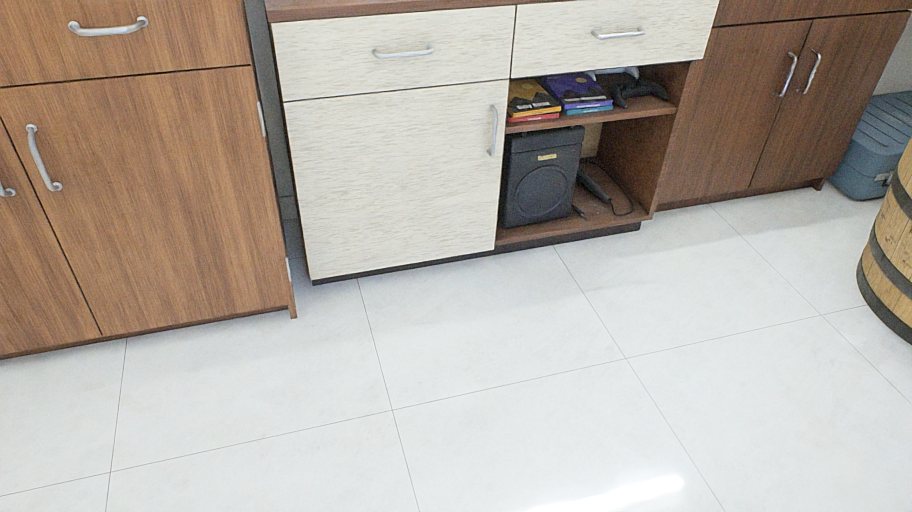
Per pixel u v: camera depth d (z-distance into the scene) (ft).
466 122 5.006
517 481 4.406
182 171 4.320
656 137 6.001
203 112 4.107
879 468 4.560
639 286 5.978
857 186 7.047
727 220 6.822
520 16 4.580
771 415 4.890
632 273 6.117
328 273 5.566
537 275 6.056
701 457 4.591
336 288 5.841
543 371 5.161
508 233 6.070
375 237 5.464
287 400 4.873
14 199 4.111
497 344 5.371
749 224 6.778
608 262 6.232
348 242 5.416
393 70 4.563
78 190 4.195
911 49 7.657
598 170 6.974
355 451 4.551
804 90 6.048
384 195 5.219
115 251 4.555
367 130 4.804
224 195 4.523
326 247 5.383
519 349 5.335
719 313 5.731
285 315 5.561
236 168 4.419
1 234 4.233
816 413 4.916
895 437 4.766
